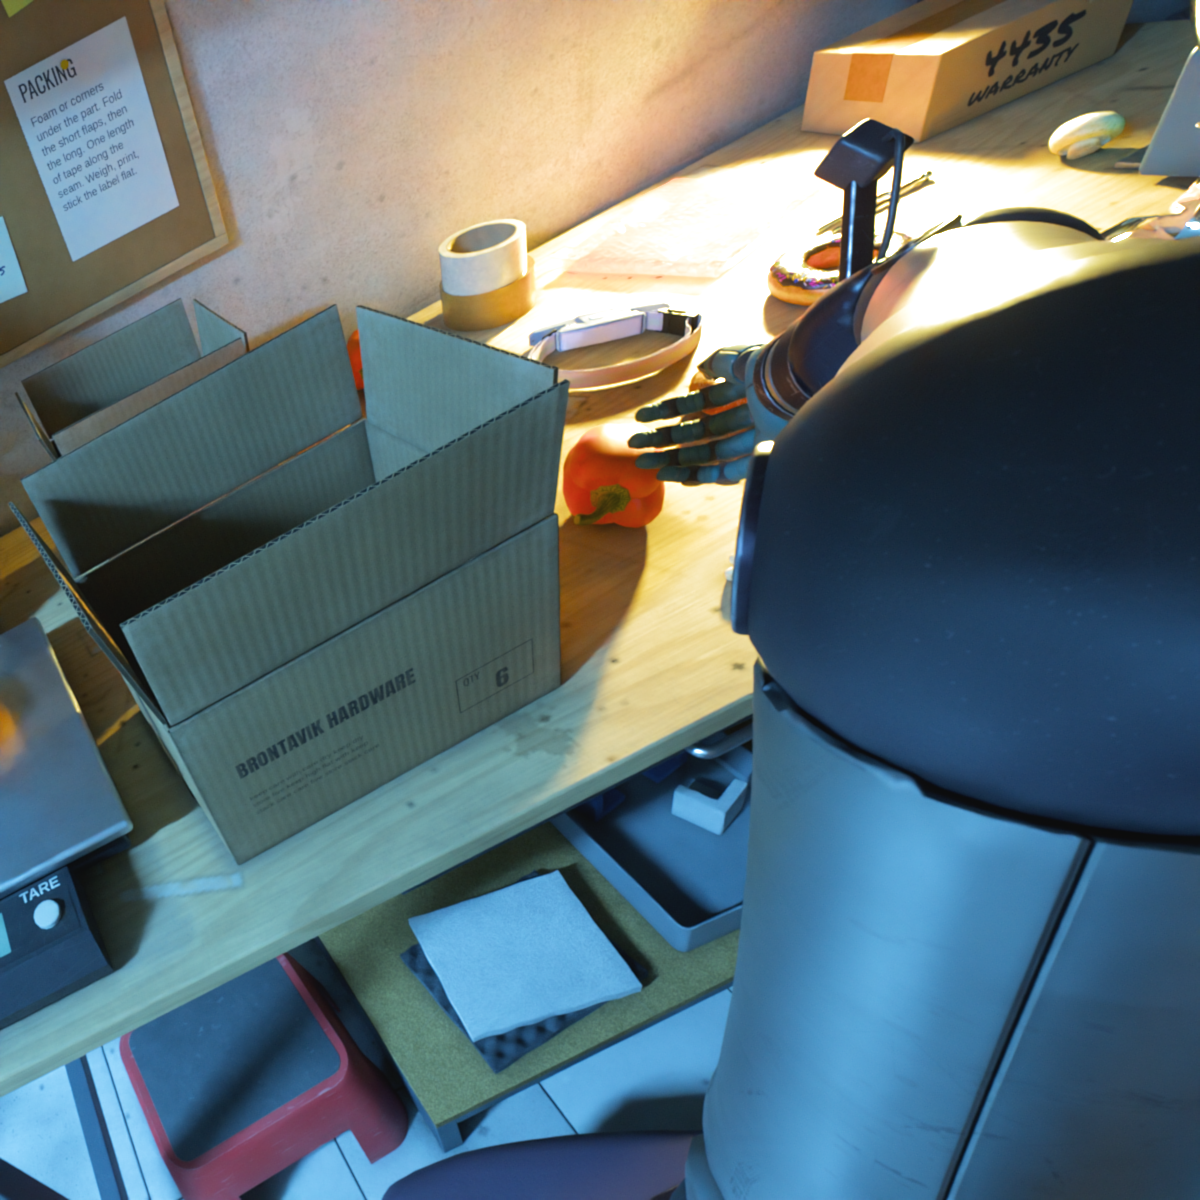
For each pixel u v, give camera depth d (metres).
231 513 0.642
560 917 1.076
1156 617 0.103
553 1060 1.001
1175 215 0.601
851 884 0.161
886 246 0.396
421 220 1.002
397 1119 1.116
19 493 1.067
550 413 0.418
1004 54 0.826
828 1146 0.203
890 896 0.154
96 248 0.907
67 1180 1.271
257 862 0.576
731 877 1.062
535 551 0.488
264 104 0.879
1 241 0.876
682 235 0.909
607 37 0.937
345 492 0.666
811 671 0.144
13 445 1.026
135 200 0.889
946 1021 0.159
